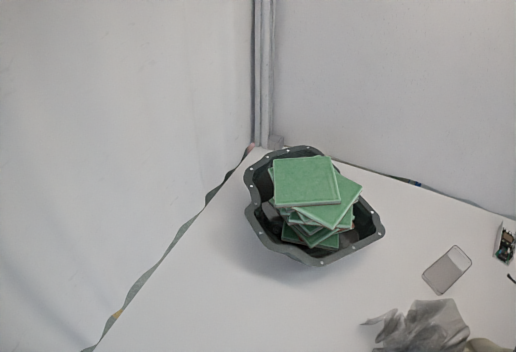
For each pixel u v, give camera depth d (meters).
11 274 0.314
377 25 0.645
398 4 0.584
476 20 0.506
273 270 0.651
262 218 0.706
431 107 0.705
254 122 0.958
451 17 0.538
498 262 0.611
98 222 0.480
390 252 0.673
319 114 0.881
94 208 0.463
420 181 0.850
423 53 0.627
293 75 0.831
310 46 0.761
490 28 0.493
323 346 0.516
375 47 0.682
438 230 0.713
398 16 0.603
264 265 0.661
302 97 0.866
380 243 0.695
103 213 0.485
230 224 0.748
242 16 0.696
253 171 0.757
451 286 0.584
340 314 0.566
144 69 0.474
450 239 0.687
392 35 0.641
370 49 0.692
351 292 0.602
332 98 0.833
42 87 0.311
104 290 0.512
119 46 0.401
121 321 0.547
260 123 0.930
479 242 0.669
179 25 0.494
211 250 0.691
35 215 0.346
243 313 0.575
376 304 0.575
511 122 0.591
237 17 0.667
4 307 0.303
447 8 0.528
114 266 0.543
